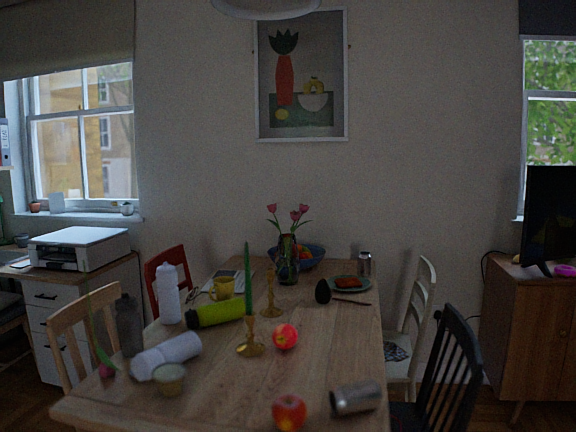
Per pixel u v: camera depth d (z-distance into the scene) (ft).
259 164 6.777
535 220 4.921
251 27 6.398
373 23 6.005
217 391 2.972
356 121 6.332
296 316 4.407
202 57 6.653
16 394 6.227
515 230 6.098
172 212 7.267
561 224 5.027
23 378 6.744
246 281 3.521
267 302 4.831
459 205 6.223
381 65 6.098
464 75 5.864
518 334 4.951
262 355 3.545
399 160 6.300
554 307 4.792
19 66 7.400
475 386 2.660
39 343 6.158
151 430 2.478
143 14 6.730
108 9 6.800
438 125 6.081
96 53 6.988
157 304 5.346
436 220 6.340
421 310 6.643
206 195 7.071
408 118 6.158
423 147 6.188
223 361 3.435
